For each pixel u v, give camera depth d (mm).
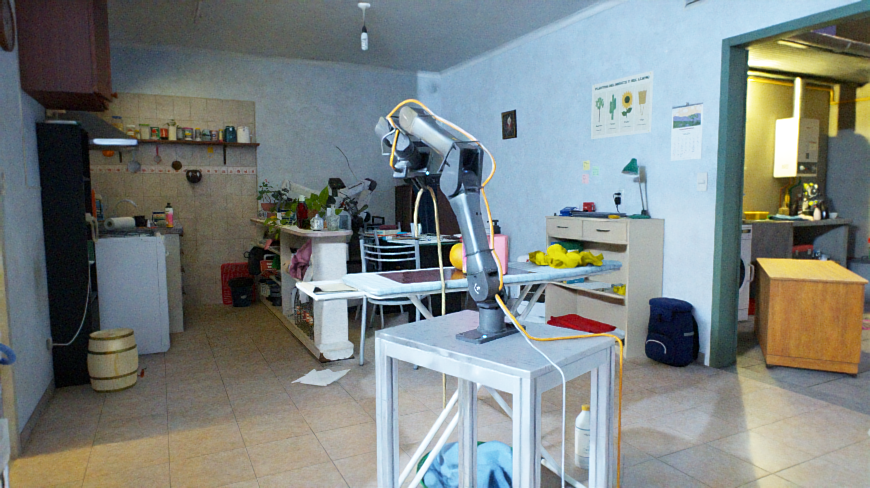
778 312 3511
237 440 2567
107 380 3181
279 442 2543
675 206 3800
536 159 5163
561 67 4788
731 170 3478
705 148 3572
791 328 3487
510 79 5477
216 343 4255
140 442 2553
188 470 2289
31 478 2233
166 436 2615
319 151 6188
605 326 4315
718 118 3480
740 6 3316
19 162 2727
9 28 2571
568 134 4748
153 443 2542
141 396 3140
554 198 4955
